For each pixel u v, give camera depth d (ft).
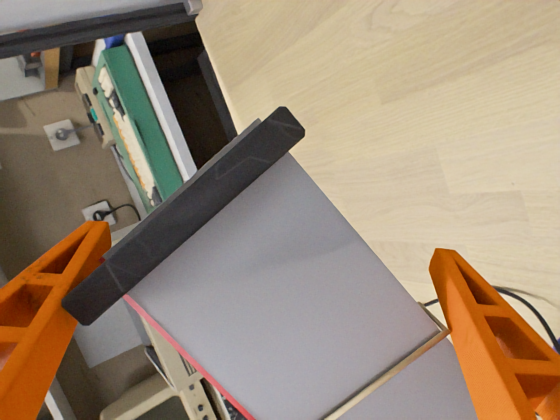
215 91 4.557
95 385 4.941
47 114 4.776
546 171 0.958
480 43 0.969
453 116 1.099
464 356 0.278
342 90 1.401
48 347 0.239
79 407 4.860
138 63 3.009
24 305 0.264
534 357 0.262
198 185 0.239
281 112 0.235
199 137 5.567
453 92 1.072
